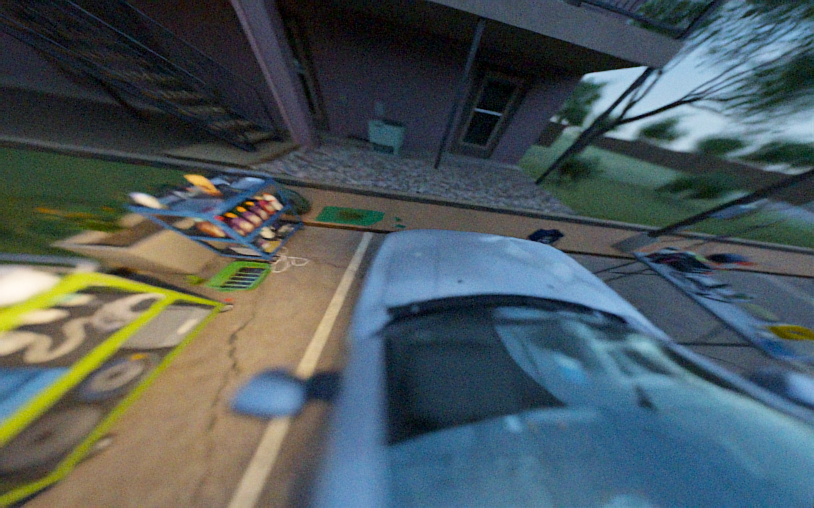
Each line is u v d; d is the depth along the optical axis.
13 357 0.689
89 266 0.677
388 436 0.333
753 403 0.562
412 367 0.505
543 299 0.884
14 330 0.747
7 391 0.624
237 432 0.897
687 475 0.653
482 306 0.758
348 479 0.279
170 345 0.996
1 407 0.566
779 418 0.520
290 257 1.764
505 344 0.613
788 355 1.025
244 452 0.855
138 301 0.904
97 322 0.809
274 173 2.675
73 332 0.769
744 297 1.385
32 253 1.303
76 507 0.694
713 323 2.066
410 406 0.436
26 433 0.713
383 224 2.324
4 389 0.626
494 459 0.675
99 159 2.360
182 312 1.157
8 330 0.744
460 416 0.411
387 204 2.741
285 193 1.893
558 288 0.900
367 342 0.570
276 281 1.555
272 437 0.903
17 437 0.704
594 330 0.706
